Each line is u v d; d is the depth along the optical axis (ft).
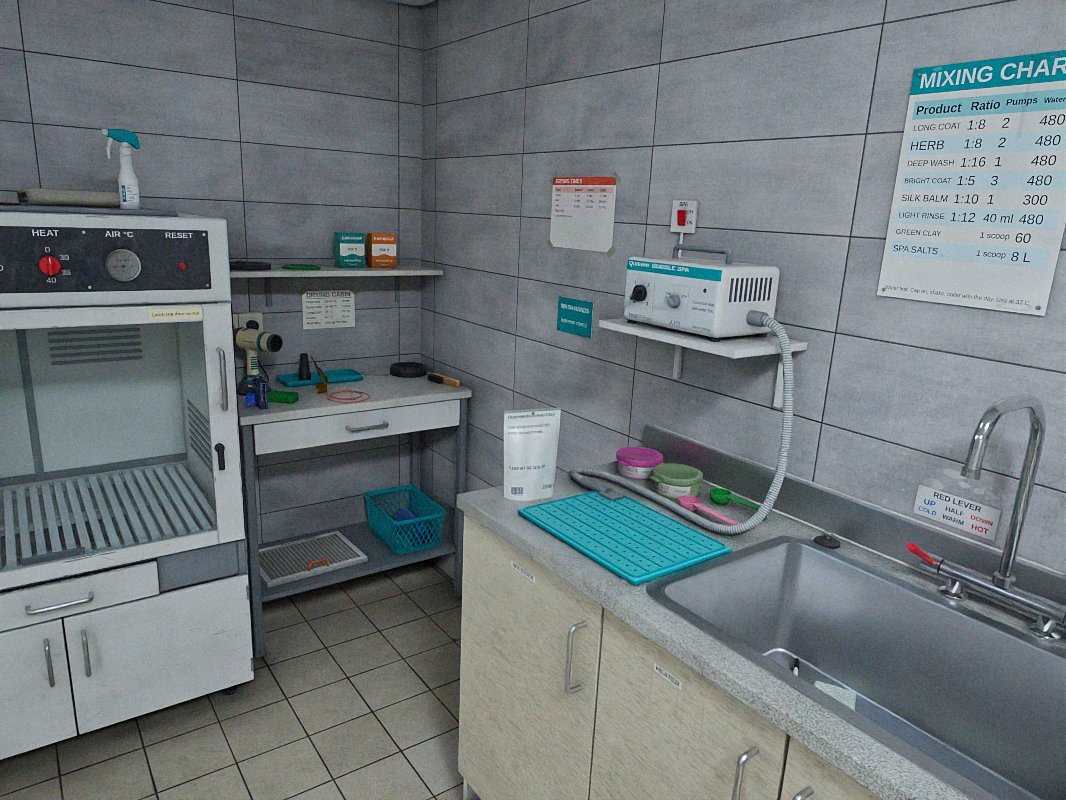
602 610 4.429
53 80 7.235
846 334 5.043
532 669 5.142
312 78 8.639
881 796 2.958
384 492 10.273
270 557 9.170
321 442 8.182
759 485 5.702
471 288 9.013
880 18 4.612
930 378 4.614
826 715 3.296
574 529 5.010
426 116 9.436
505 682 5.473
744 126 5.525
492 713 5.694
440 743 7.168
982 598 4.418
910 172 4.556
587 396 7.415
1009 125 4.088
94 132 7.528
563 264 7.488
